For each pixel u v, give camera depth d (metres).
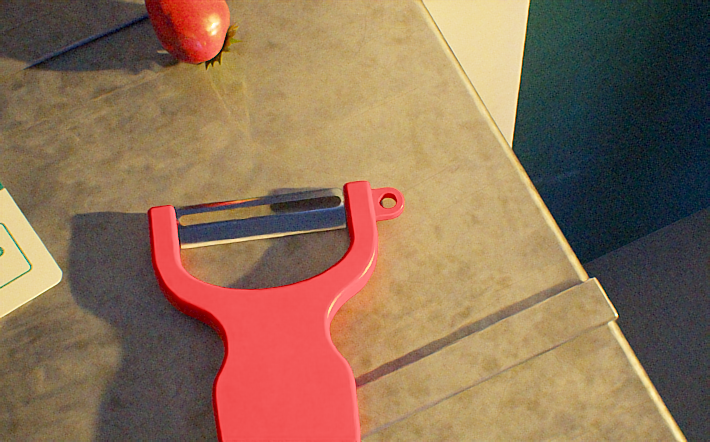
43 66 0.594
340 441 0.529
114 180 0.577
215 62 0.594
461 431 0.542
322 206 0.572
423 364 0.547
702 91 1.215
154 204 0.573
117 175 0.578
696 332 1.468
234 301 0.550
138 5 0.599
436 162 0.578
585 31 1.070
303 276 0.563
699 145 1.288
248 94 0.589
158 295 0.561
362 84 0.590
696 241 1.500
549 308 0.554
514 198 0.573
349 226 0.562
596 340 0.553
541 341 0.550
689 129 1.257
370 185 0.575
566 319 0.553
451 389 0.544
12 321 0.558
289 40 0.597
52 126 0.585
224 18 0.579
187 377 0.550
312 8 0.602
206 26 0.574
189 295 0.551
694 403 1.443
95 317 0.558
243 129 0.584
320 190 0.572
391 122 0.584
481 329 0.552
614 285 1.485
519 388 0.547
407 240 0.567
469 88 0.589
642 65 1.142
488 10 0.823
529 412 0.544
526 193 0.574
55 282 0.562
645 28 1.102
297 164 0.578
